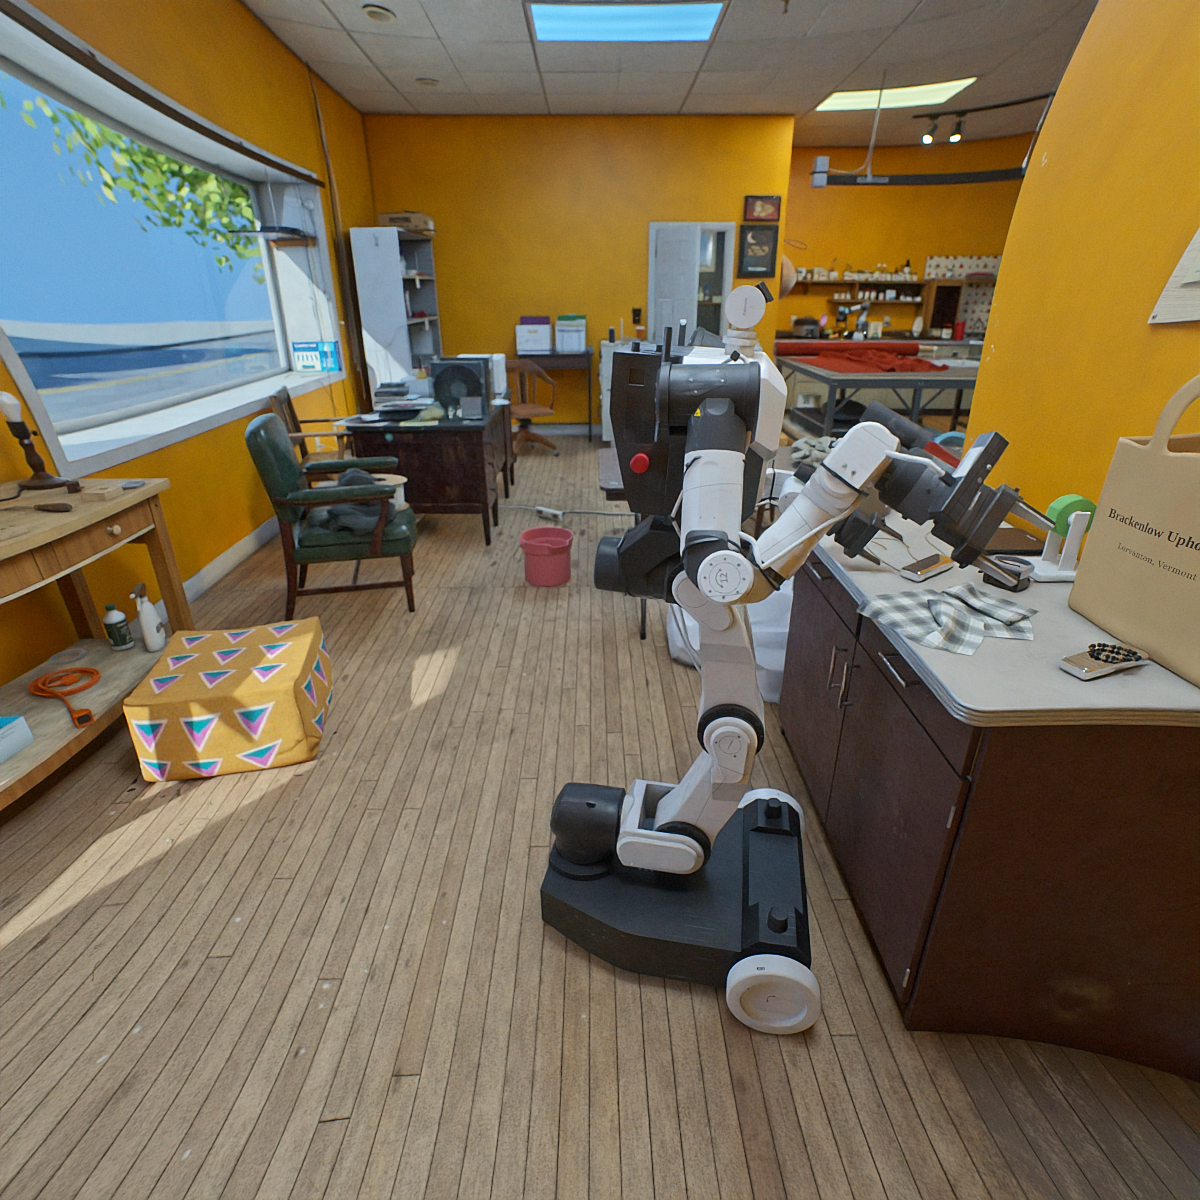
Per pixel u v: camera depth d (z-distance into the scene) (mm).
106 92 3398
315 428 5146
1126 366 1517
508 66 4933
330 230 5436
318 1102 1357
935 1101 1360
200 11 3941
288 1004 1529
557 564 3617
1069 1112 1384
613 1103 1339
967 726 1182
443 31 4365
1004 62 5500
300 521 3498
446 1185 1240
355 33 4501
